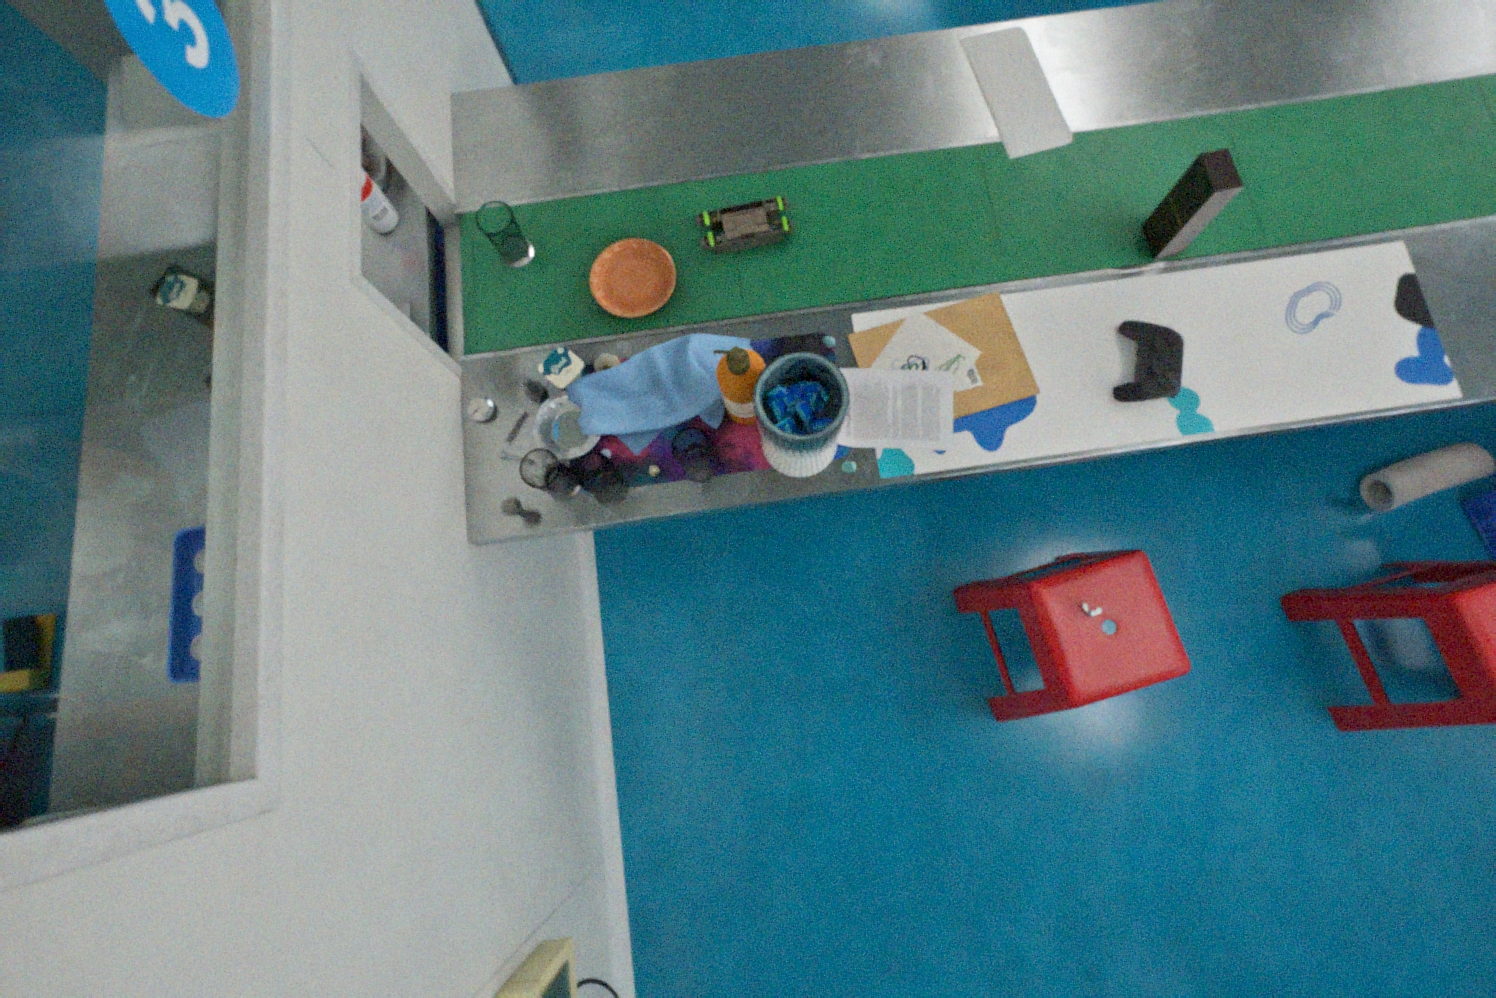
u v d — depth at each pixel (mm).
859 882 1868
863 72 1520
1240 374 1358
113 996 550
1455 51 1514
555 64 2455
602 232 1439
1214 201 1237
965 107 1498
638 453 1331
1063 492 2097
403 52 1312
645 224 1441
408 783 990
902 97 1505
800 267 1416
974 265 1413
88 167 2380
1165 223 1353
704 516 2093
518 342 1387
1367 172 1451
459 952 1062
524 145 1489
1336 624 2004
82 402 2193
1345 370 1357
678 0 2510
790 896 1862
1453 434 2124
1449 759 1922
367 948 851
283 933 723
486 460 1336
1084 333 1380
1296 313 1384
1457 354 1363
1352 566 2040
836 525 2083
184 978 609
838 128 1490
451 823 1094
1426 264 1406
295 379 867
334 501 912
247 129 880
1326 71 1508
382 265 1452
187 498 1346
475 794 1189
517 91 1520
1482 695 1563
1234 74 1509
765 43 2464
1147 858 1874
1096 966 1818
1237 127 1478
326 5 1063
